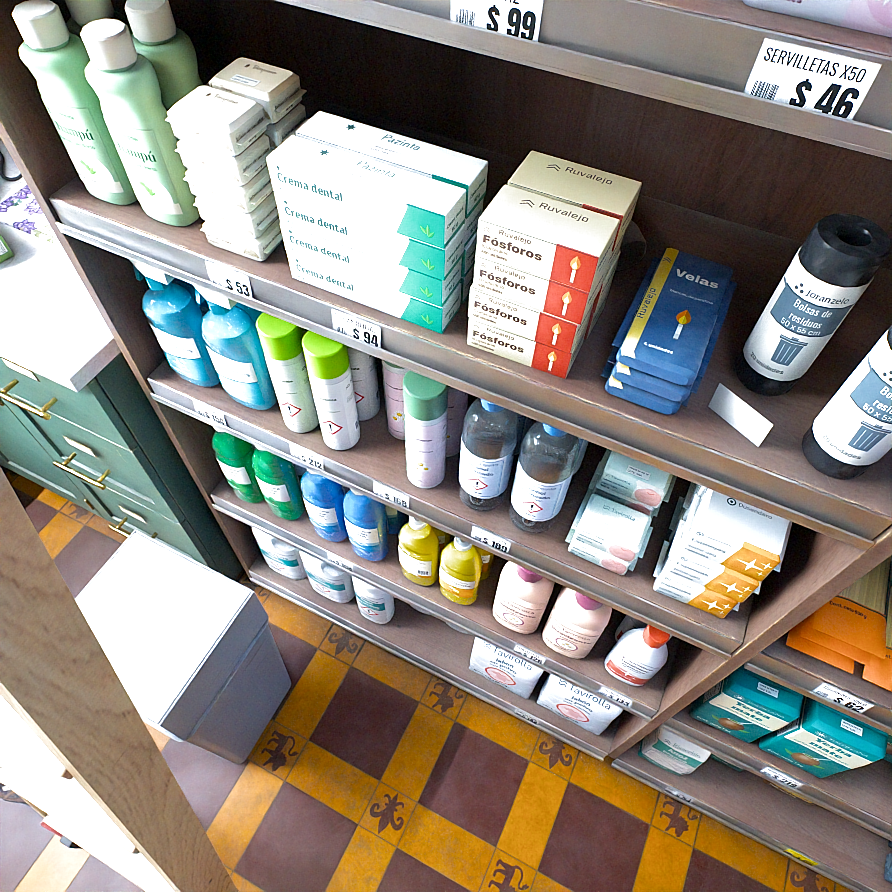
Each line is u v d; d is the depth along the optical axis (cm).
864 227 53.0
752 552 73.2
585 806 152.7
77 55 66.8
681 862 146.8
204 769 155.6
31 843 146.6
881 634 77.5
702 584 82.5
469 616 126.2
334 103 93.7
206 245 76.1
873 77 34.5
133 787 65.2
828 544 70.9
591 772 156.8
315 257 69.0
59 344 107.3
